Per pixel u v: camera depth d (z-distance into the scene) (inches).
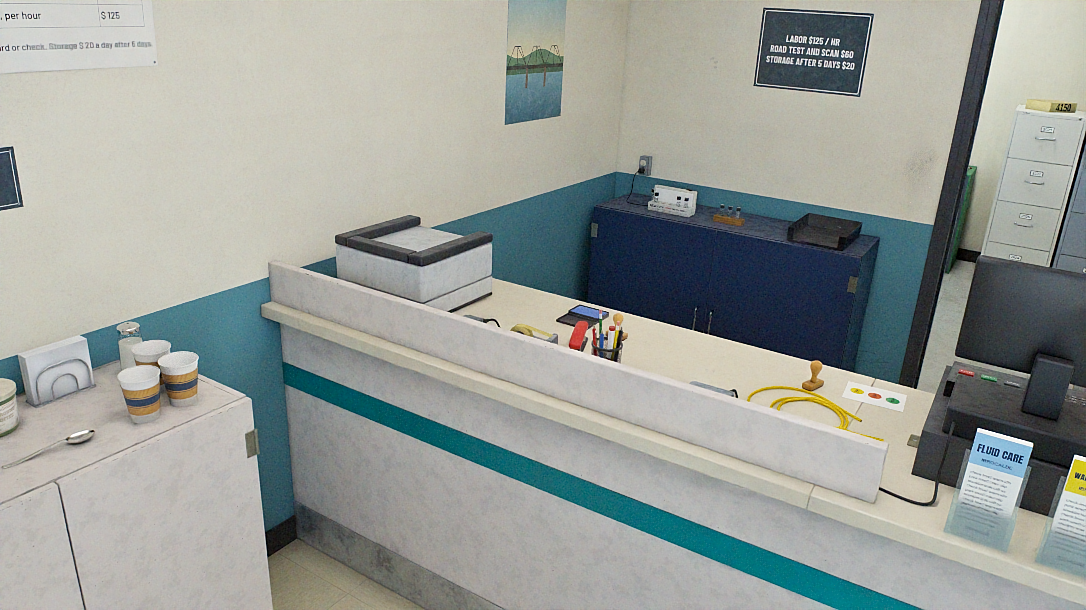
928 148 135.21
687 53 153.93
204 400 74.64
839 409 76.74
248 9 85.52
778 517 68.44
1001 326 63.59
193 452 71.28
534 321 95.30
